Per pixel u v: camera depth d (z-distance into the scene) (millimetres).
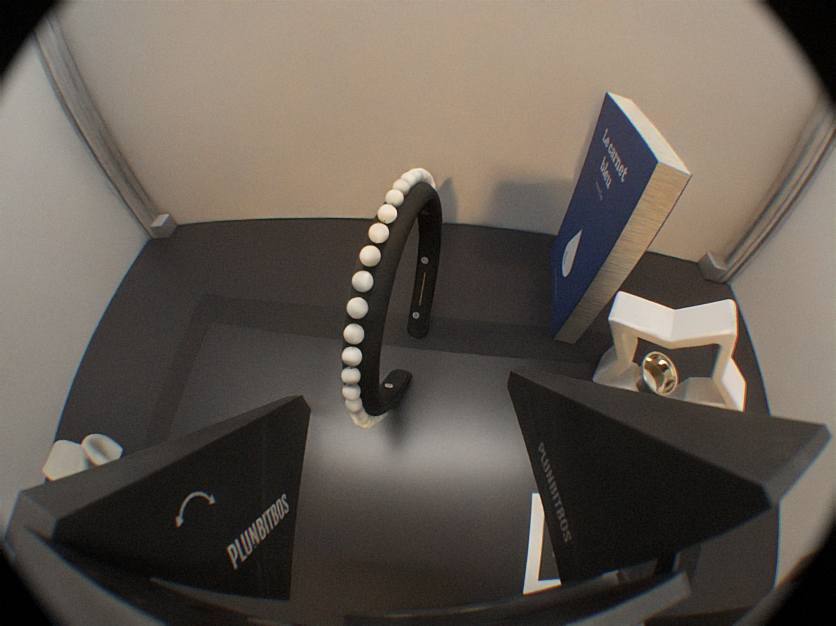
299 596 151
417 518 185
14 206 131
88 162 225
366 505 191
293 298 290
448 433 217
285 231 344
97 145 215
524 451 206
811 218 123
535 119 215
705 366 223
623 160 140
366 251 112
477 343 255
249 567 51
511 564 161
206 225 369
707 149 177
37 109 117
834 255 97
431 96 215
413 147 260
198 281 312
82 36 105
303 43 177
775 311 189
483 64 183
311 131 253
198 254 337
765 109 110
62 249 216
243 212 353
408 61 190
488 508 186
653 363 203
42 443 174
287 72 200
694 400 161
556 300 260
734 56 93
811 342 131
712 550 128
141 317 289
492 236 322
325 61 192
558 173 255
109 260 300
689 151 188
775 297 190
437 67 192
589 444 50
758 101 109
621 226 143
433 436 217
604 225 168
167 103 211
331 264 310
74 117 172
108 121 212
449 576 160
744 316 244
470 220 327
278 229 347
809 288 136
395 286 291
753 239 207
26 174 136
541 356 246
